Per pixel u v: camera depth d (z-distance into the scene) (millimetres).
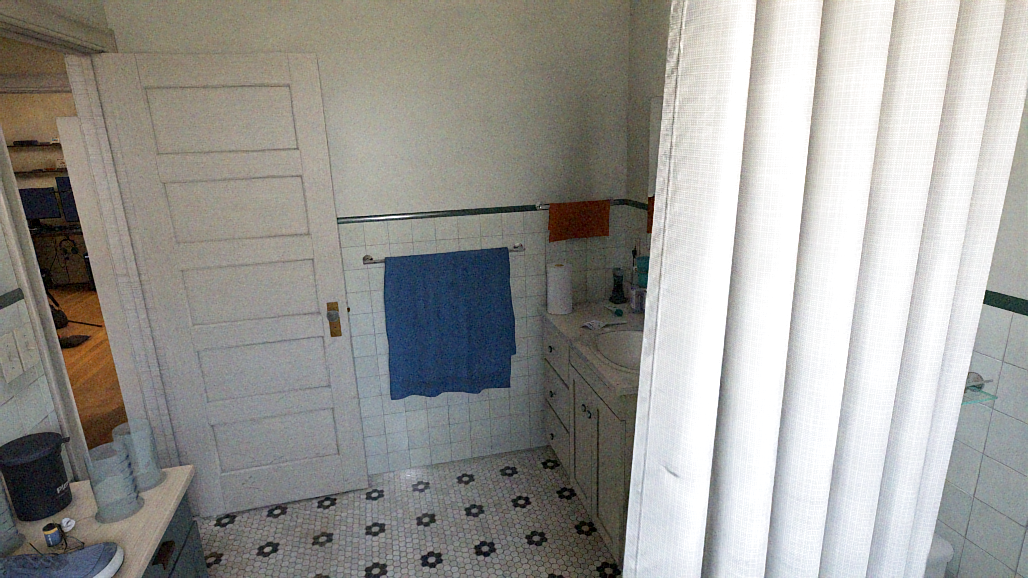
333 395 2678
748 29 433
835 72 486
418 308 2720
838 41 480
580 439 2505
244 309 2488
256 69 2259
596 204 2809
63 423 1635
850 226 507
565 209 2776
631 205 2864
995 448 1228
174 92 2217
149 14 2244
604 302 2928
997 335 1202
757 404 539
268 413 2620
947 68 489
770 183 486
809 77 459
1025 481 1176
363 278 2706
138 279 2366
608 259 2992
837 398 553
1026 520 1182
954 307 584
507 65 2624
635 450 604
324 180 2428
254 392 2591
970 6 493
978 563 1291
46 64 3530
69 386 1691
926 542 661
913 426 593
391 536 2514
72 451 1661
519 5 2570
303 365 2618
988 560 1267
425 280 2693
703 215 486
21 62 3497
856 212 503
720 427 581
